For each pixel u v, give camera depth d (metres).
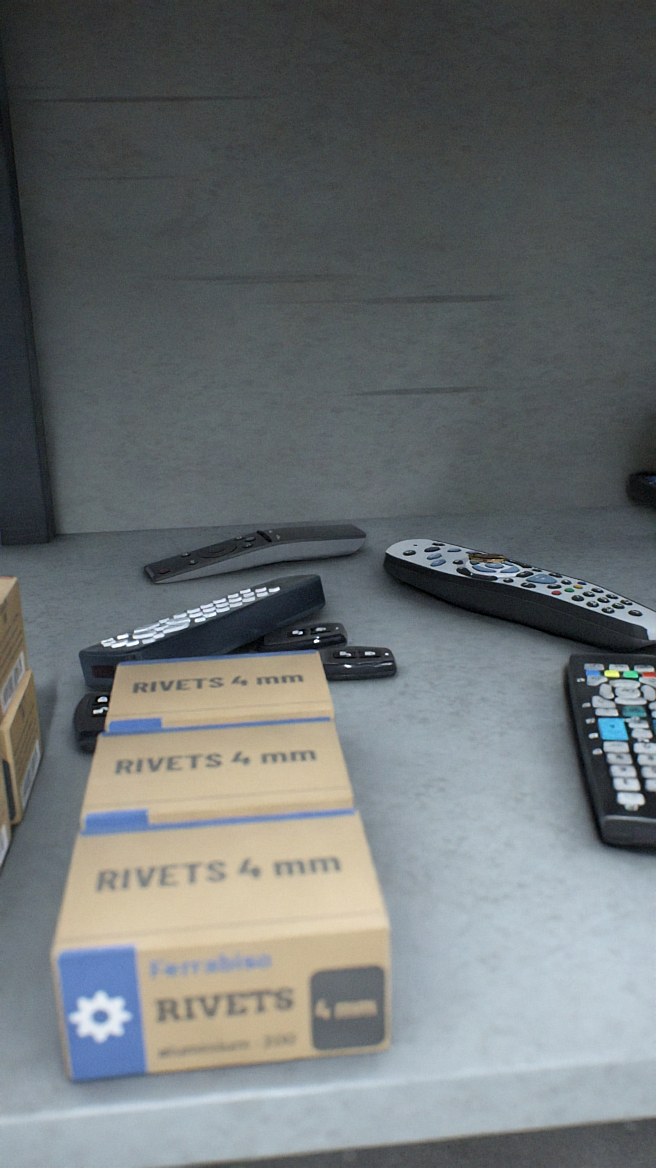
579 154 0.884
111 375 0.902
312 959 0.299
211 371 0.909
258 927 0.298
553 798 0.451
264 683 0.463
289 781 0.378
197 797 0.369
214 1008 0.301
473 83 0.858
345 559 0.796
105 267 0.874
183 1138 0.301
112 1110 0.296
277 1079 0.303
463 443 0.953
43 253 0.865
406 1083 0.303
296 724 0.423
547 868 0.401
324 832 0.345
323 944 0.298
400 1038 0.318
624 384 0.951
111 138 0.843
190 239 0.874
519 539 0.836
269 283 0.891
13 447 0.835
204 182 0.861
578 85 0.867
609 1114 0.314
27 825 0.441
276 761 0.393
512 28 0.848
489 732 0.512
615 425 0.962
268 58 0.837
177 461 0.931
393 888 0.391
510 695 0.553
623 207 0.902
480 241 0.898
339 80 0.847
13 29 0.812
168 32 0.824
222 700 0.447
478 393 0.940
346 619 0.670
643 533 0.844
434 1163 0.533
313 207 0.876
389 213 0.883
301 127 0.855
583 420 0.957
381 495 0.960
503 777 0.469
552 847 0.415
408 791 0.460
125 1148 0.300
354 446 0.943
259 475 0.943
